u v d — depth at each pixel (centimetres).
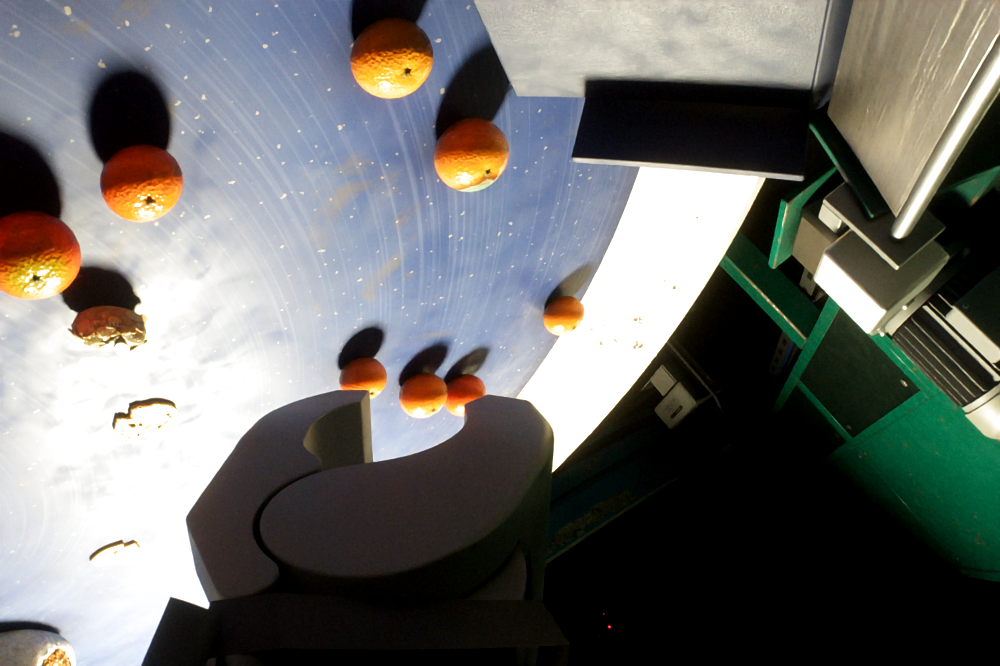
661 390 222.2
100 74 30.9
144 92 33.2
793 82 36.3
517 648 11.6
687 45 36.1
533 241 69.8
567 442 102.0
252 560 10.4
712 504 486.7
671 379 217.3
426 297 66.7
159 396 54.5
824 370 137.1
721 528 923.6
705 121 41.1
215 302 49.7
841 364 125.5
